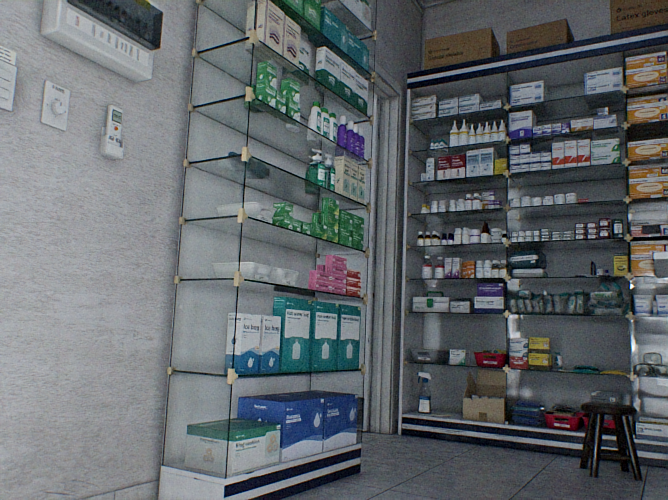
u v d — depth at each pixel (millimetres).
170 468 1901
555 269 3525
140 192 1913
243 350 1890
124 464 1825
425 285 3908
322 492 2137
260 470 1919
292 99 2168
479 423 3297
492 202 3470
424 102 3773
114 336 1807
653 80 3135
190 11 2143
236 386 2237
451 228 3875
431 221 3950
